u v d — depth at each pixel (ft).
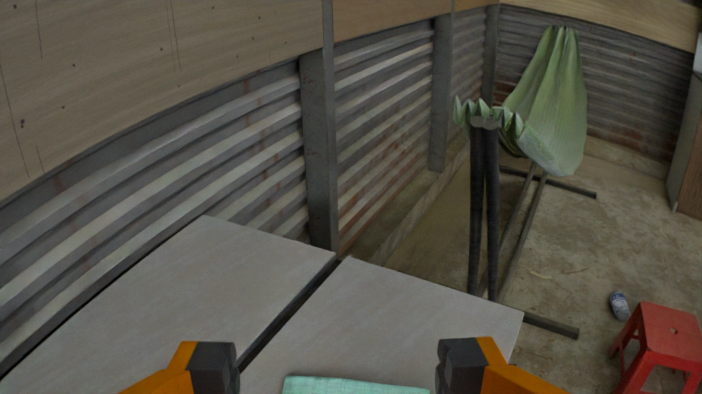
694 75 6.676
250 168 3.709
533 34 8.745
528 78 7.367
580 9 7.631
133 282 2.289
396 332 1.974
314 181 4.448
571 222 7.257
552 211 7.524
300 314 2.075
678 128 8.111
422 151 7.330
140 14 1.989
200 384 0.373
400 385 1.759
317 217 4.694
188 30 2.317
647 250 6.636
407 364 1.837
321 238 4.831
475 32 8.242
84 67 1.843
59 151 1.901
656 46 7.353
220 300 2.162
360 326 2.008
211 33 2.478
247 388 1.767
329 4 3.397
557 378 4.803
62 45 1.683
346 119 4.987
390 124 5.910
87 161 2.413
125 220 2.736
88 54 1.831
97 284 2.680
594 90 8.810
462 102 8.652
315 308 2.102
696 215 7.444
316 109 3.960
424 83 6.583
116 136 2.456
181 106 2.843
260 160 3.806
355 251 6.020
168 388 0.348
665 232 7.070
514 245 6.748
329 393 1.661
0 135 1.584
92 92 1.944
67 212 2.325
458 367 0.367
